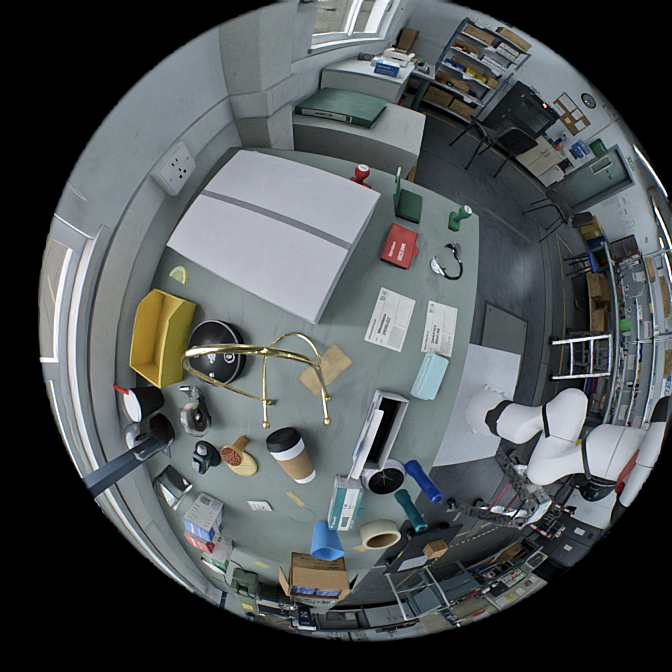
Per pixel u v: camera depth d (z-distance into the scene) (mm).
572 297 1816
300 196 263
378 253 386
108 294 147
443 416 378
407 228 407
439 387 383
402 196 402
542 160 1584
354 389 350
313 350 343
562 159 1348
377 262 384
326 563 238
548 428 278
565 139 1030
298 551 259
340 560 260
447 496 1163
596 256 2512
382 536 304
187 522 125
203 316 306
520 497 679
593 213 1922
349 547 290
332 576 181
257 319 329
